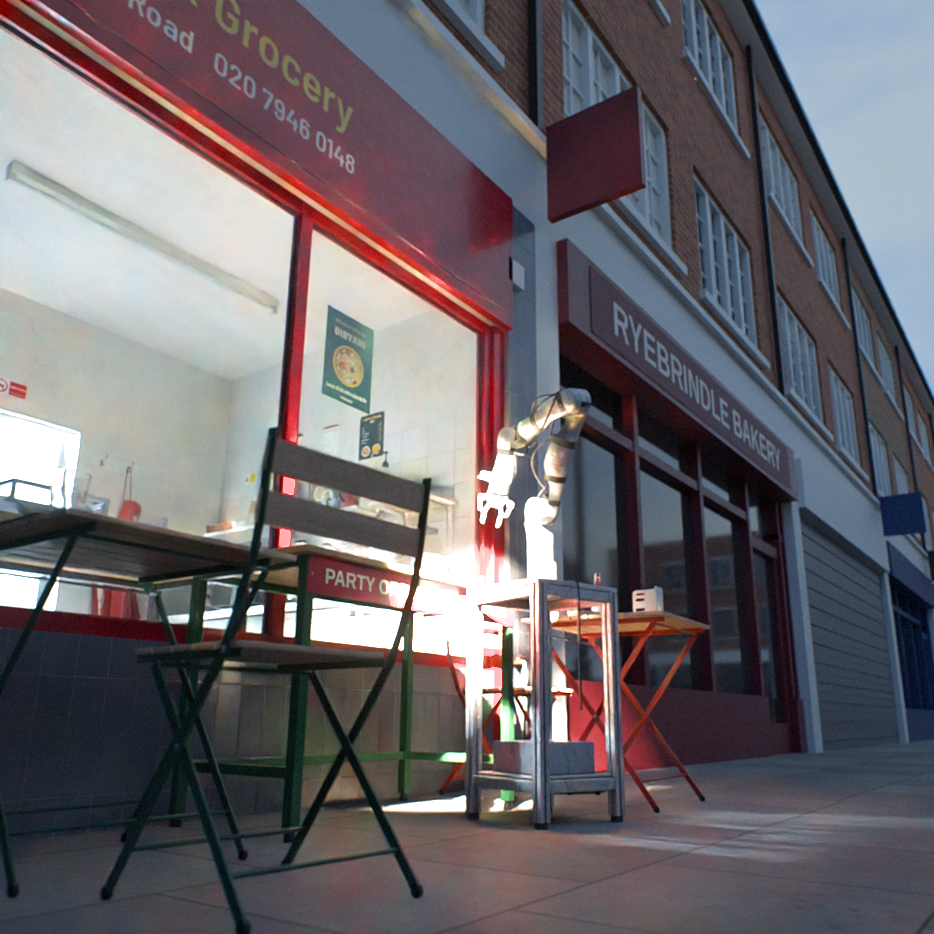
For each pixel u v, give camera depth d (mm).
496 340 4548
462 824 2559
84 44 2671
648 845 2164
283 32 3394
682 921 1350
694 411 6803
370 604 3266
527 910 1418
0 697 2179
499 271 4562
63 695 2315
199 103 2971
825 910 1438
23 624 2275
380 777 3297
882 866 1881
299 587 2339
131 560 2082
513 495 4393
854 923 1347
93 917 1343
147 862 1849
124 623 2520
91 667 2393
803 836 2359
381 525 1637
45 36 2598
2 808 1568
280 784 2886
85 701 2363
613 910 1424
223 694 2749
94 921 1317
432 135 4215
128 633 2526
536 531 2895
